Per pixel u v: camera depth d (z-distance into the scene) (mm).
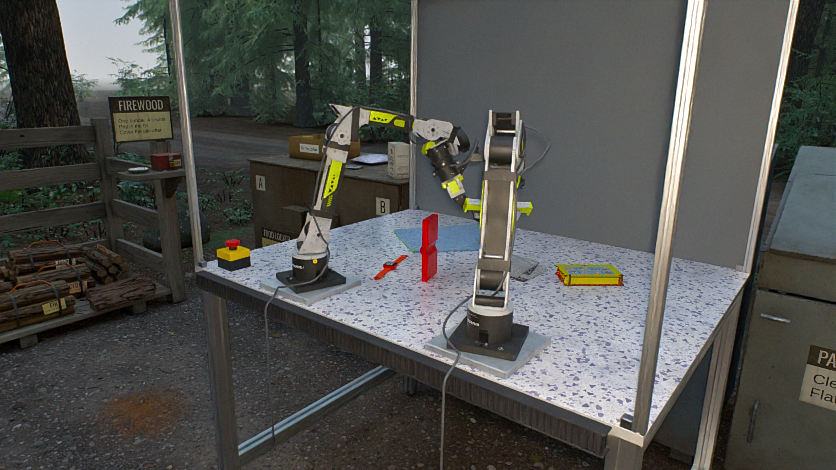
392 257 1753
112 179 3984
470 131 2172
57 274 3340
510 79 2022
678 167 766
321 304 1378
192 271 4254
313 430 2342
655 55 1705
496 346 1104
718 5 1577
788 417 1854
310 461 2149
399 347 1167
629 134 1800
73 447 2209
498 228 1164
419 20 2217
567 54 1874
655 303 828
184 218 4787
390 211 2753
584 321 1300
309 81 17368
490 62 2059
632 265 1707
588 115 1871
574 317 1321
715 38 1598
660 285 813
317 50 16623
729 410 2526
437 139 1556
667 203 788
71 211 3838
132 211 3805
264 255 1756
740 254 1669
